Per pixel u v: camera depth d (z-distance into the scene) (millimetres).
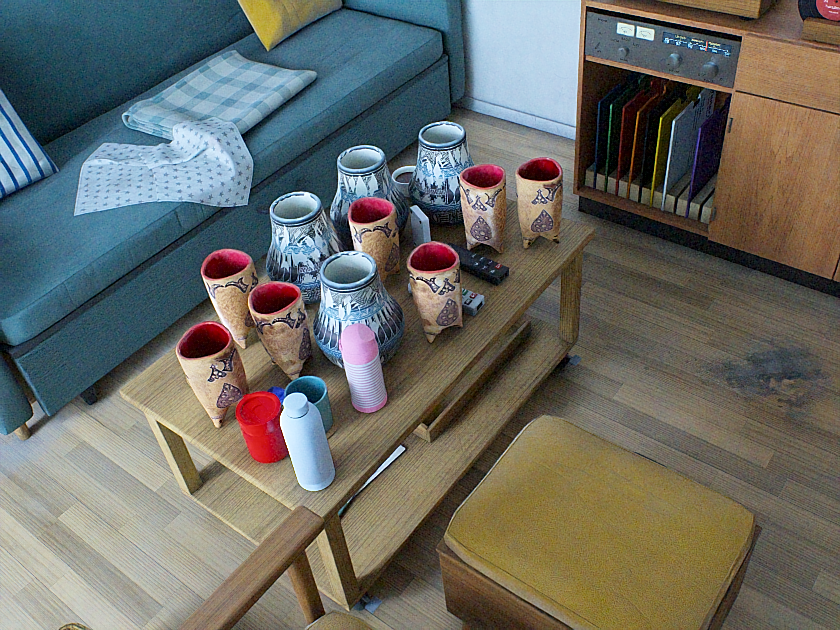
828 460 1991
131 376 2410
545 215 1884
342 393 1677
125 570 1934
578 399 2200
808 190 2202
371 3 3160
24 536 2029
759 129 2185
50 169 2423
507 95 3239
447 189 1966
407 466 1970
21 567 1965
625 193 2656
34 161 2372
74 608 1873
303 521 1299
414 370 1707
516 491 1512
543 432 1615
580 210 2810
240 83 2702
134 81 2835
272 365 1754
